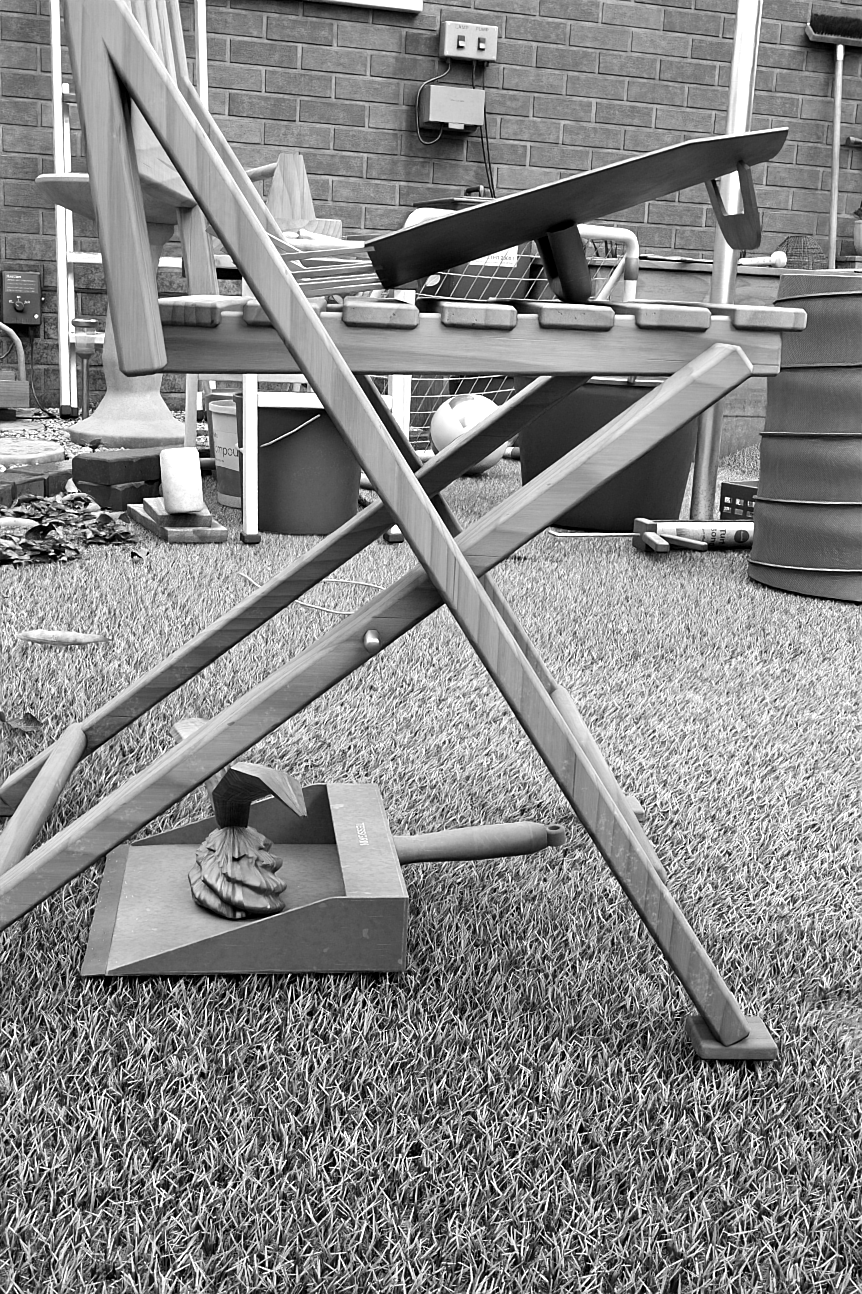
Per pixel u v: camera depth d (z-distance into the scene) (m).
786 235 4.997
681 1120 0.851
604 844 0.863
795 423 2.341
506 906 1.111
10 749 1.441
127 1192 0.760
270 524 2.696
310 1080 0.875
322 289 0.959
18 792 1.235
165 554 2.451
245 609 1.211
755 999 0.983
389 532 2.651
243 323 0.840
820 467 2.311
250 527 2.562
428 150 4.540
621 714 1.668
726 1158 0.831
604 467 0.836
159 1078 0.883
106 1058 0.881
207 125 1.143
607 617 2.146
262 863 1.081
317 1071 0.877
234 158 1.153
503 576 2.412
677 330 0.856
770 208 4.954
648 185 0.908
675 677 1.844
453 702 1.676
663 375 0.864
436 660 1.866
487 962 1.038
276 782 1.026
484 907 1.122
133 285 0.772
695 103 4.778
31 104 4.153
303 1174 0.775
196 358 0.843
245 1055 0.894
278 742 1.503
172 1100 0.834
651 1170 0.791
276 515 2.686
